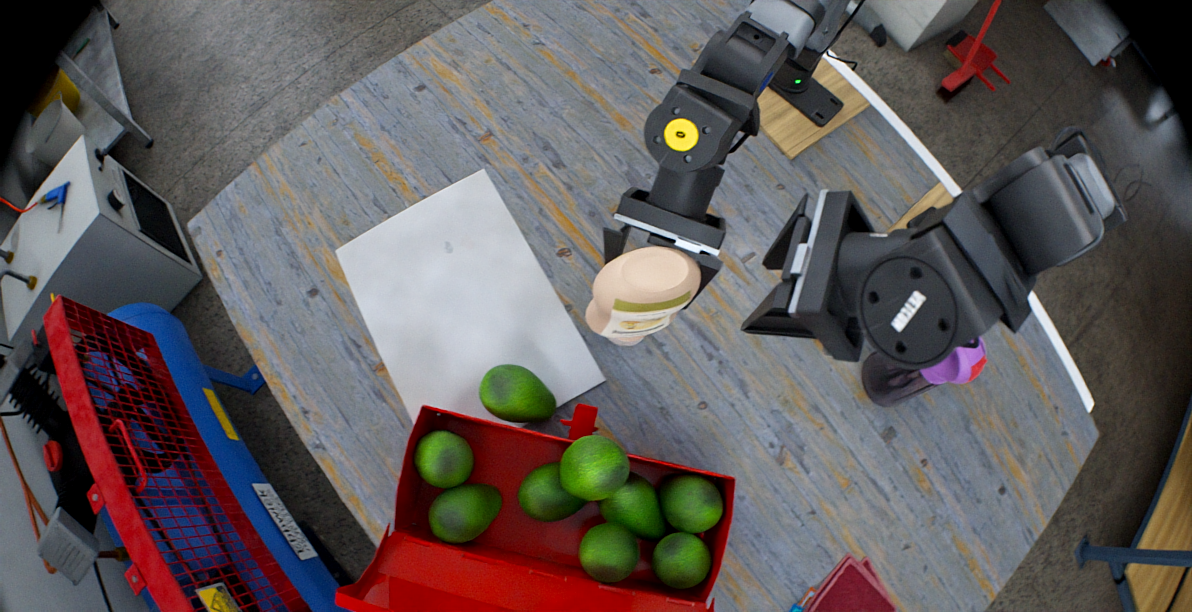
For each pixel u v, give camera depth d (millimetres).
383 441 707
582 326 739
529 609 574
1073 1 1850
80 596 910
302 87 1707
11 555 721
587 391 729
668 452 725
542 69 787
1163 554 1169
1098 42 1899
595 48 798
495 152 764
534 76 785
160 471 855
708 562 626
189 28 1739
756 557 714
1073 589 1626
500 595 579
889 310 268
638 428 726
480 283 737
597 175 767
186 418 1010
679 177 505
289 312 721
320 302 725
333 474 698
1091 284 1801
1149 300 1833
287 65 1719
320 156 752
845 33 1864
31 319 971
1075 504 1669
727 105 452
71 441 759
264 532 1058
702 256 525
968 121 1851
